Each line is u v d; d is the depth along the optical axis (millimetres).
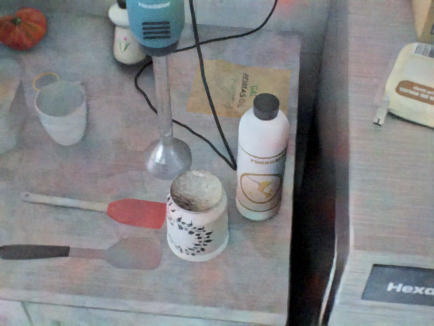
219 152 1357
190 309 1170
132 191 1303
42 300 1195
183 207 1119
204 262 1213
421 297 897
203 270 1203
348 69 1032
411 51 1000
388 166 918
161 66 1135
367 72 1026
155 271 1200
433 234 854
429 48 1001
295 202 2134
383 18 1101
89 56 1524
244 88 1467
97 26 1585
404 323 965
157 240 1235
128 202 1273
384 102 945
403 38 1073
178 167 1307
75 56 1523
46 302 1199
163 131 1260
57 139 1339
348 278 884
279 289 1183
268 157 1124
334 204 1055
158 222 1253
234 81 1471
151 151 1314
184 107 1437
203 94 1449
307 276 1458
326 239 1130
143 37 1043
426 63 982
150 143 1376
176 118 1418
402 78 966
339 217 976
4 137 1317
